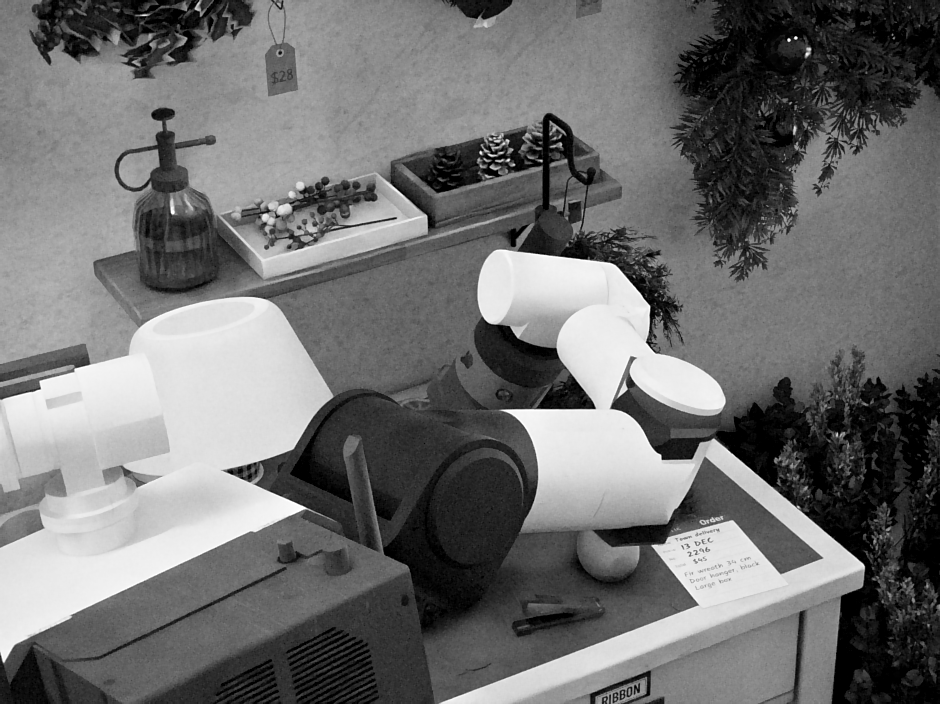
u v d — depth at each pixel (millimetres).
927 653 2329
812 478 2688
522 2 2349
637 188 2546
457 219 2284
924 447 2905
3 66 2088
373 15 2265
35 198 2168
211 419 1854
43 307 2228
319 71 2263
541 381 1979
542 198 2258
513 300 1900
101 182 2196
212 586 1330
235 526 1405
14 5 2065
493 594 2158
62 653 1280
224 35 2115
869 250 2783
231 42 2197
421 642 1334
